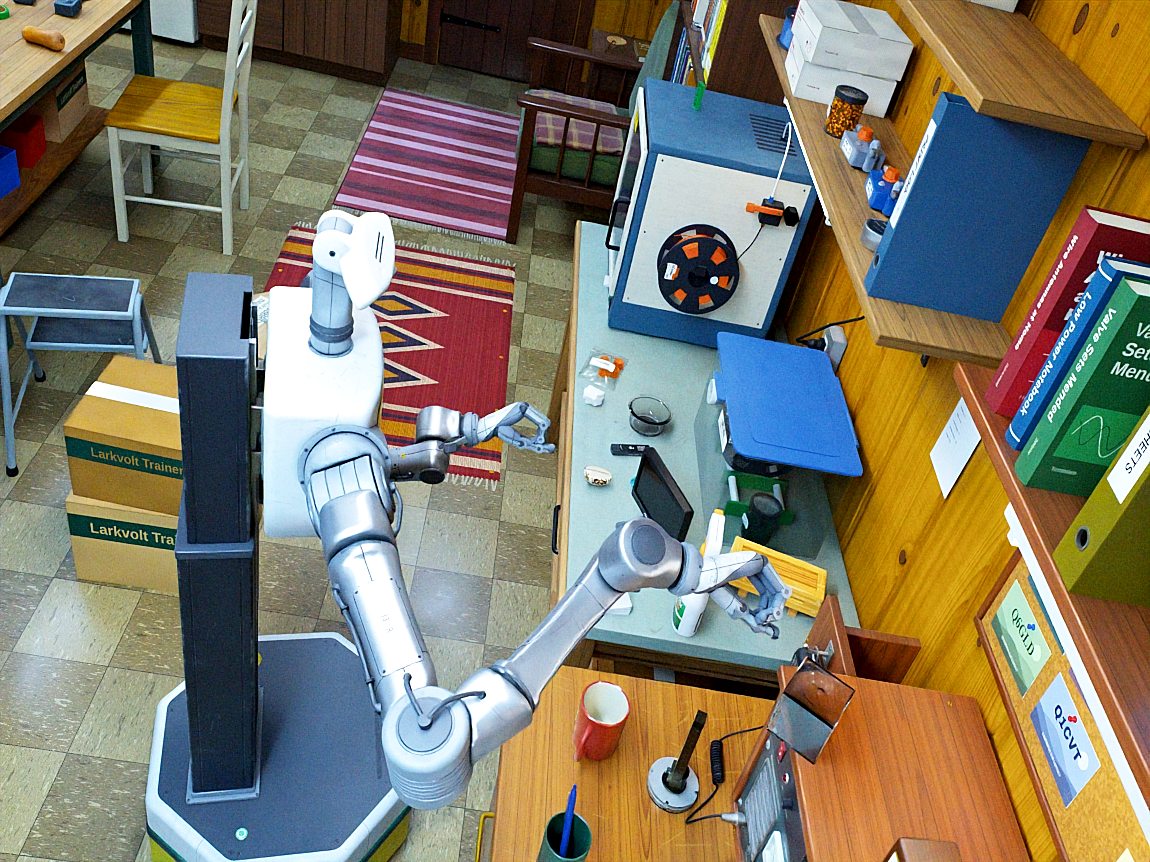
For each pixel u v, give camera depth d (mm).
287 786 1997
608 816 1538
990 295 1528
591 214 4711
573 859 1374
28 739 2233
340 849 1924
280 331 1510
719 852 1532
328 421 1406
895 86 2130
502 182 4753
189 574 1583
